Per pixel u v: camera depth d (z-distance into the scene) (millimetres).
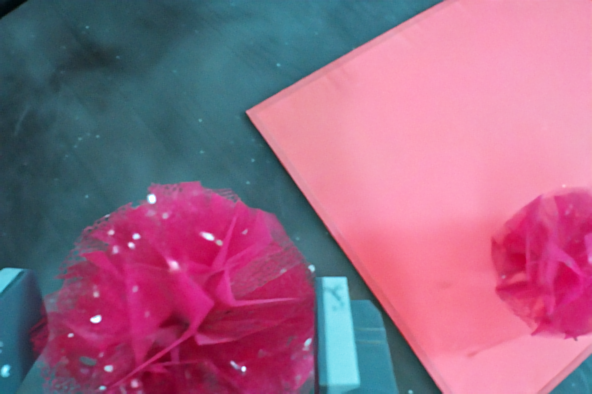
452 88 276
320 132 264
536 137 271
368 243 249
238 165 260
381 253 248
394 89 274
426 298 243
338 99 270
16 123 260
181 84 271
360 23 287
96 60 272
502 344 239
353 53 278
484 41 286
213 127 265
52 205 249
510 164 265
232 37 280
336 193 255
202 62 275
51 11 280
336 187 256
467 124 270
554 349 239
